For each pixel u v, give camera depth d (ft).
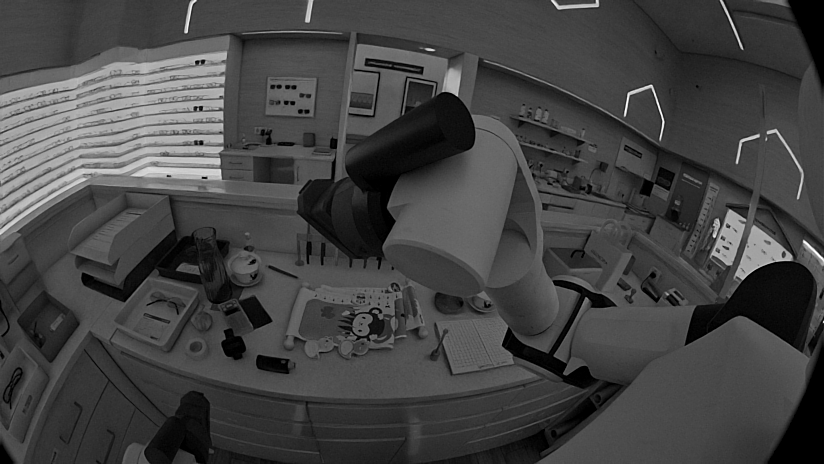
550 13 6.184
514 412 2.044
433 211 0.439
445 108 0.409
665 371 0.181
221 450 2.344
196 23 5.231
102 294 1.430
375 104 12.197
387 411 1.577
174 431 0.554
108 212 1.834
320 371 1.589
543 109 8.926
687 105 6.928
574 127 9.350
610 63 6.983
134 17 3.828
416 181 0.536
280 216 2.648
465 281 0.440
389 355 1.820
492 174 0.482
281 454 2.146
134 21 3.919
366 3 5.898
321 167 7.372
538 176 10.142
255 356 1.567
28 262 0.736
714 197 6.277
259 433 1.763
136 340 1.253
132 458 0.317
